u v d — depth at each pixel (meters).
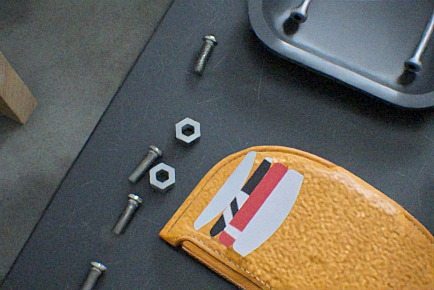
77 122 1.273
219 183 0.442
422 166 0.453
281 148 0.449
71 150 1.256
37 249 0.436
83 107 1.283
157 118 0.464
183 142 0.455
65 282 0.429
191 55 0.479
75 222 0.441
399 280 0.415
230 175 0.443
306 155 0.447
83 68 1.308
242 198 0.435
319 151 0.456
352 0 0.491
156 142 0.459
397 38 0.482
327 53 0.476
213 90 0.471
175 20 0.488
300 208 0.429
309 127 0.462
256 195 0.434
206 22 0.487
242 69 0.476
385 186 0.449
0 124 1.272
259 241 0.423
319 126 0.462
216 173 0.445
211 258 0.424
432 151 0.456
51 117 1.277
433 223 0.441
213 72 0.475
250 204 0.432
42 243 0.437
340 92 0.470
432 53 0.477
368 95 0.453
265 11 0.473
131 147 0.458
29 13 1.347
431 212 0.443
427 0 0.491
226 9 0.491
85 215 0.443
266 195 0.434
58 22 1.340
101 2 1.354
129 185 0.449
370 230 0.424
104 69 1.308
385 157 0.455
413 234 0.424
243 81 0.473
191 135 0.453
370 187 0.436
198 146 0.458
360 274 0.416
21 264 0.433
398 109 0.466
